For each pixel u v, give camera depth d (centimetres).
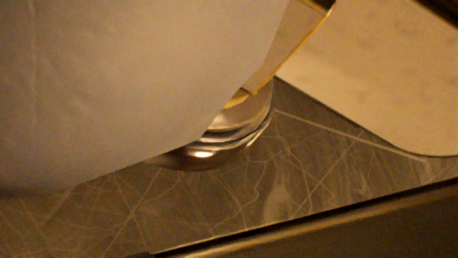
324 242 25.0
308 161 23.1
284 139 22.7
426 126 14.6
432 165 22.7
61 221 25.4
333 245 25.0
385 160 22.7
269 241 25.3
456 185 23.5
